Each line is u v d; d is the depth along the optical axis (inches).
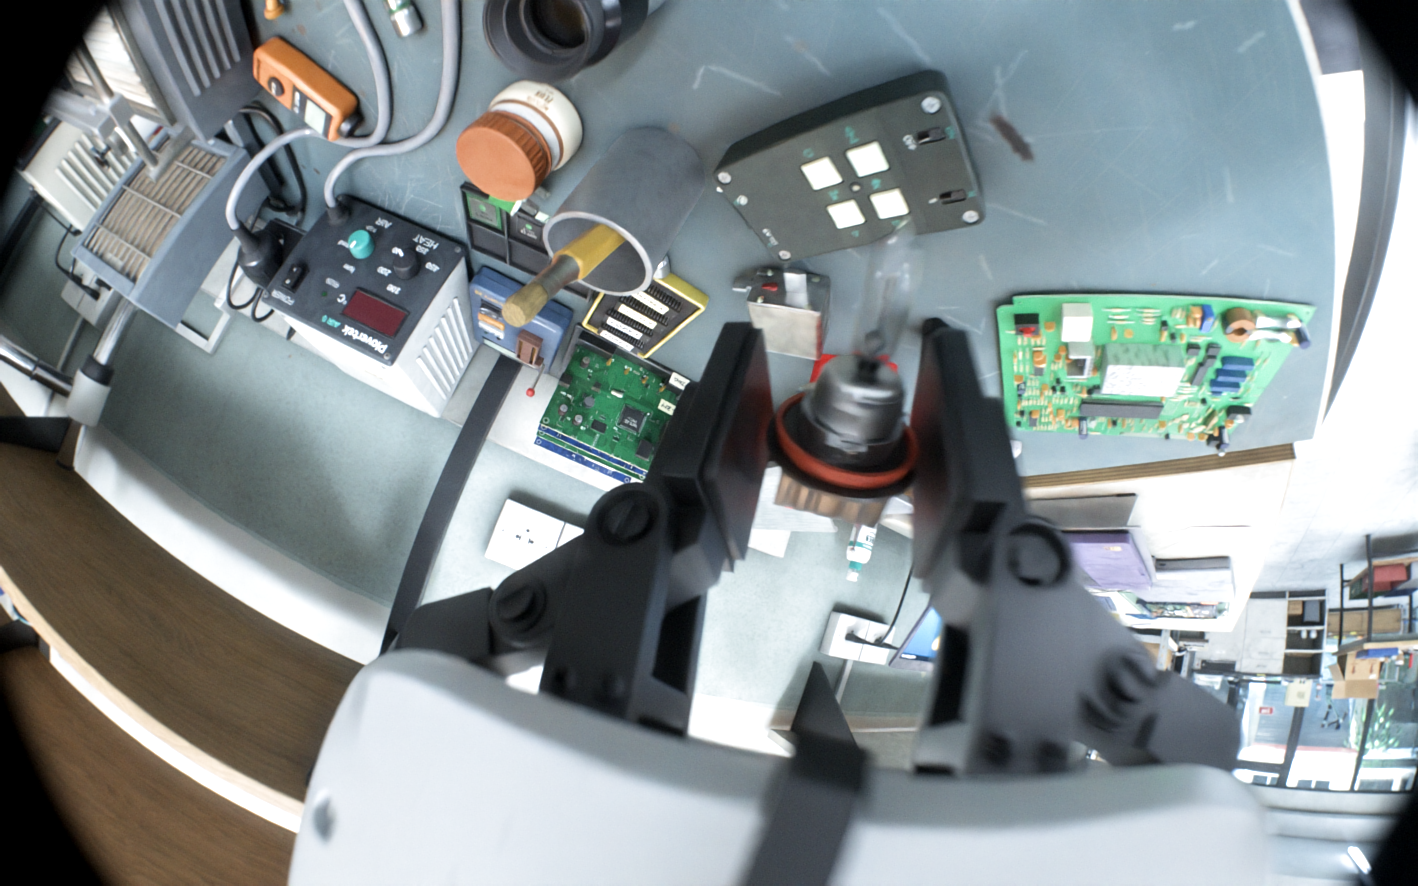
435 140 7.44
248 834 6.65
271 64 3.72
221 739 4.62
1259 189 2.56
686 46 4.84
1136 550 14.54
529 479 21.77
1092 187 4.56
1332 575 47.32
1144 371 6.53
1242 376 5.27
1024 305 7.39
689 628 2.63
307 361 16.15
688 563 2.41
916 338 10.13
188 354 11.85
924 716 2.08
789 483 3.23
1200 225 3.82
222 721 5.15
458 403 19.29
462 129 7.08
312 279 8.92
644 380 16.37
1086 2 2.18
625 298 11.75
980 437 2.06
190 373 11.95
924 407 2.91
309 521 15.54
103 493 7.59
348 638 15.63
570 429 14.64
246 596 12.86
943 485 2.16
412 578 15.72
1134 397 8.09
